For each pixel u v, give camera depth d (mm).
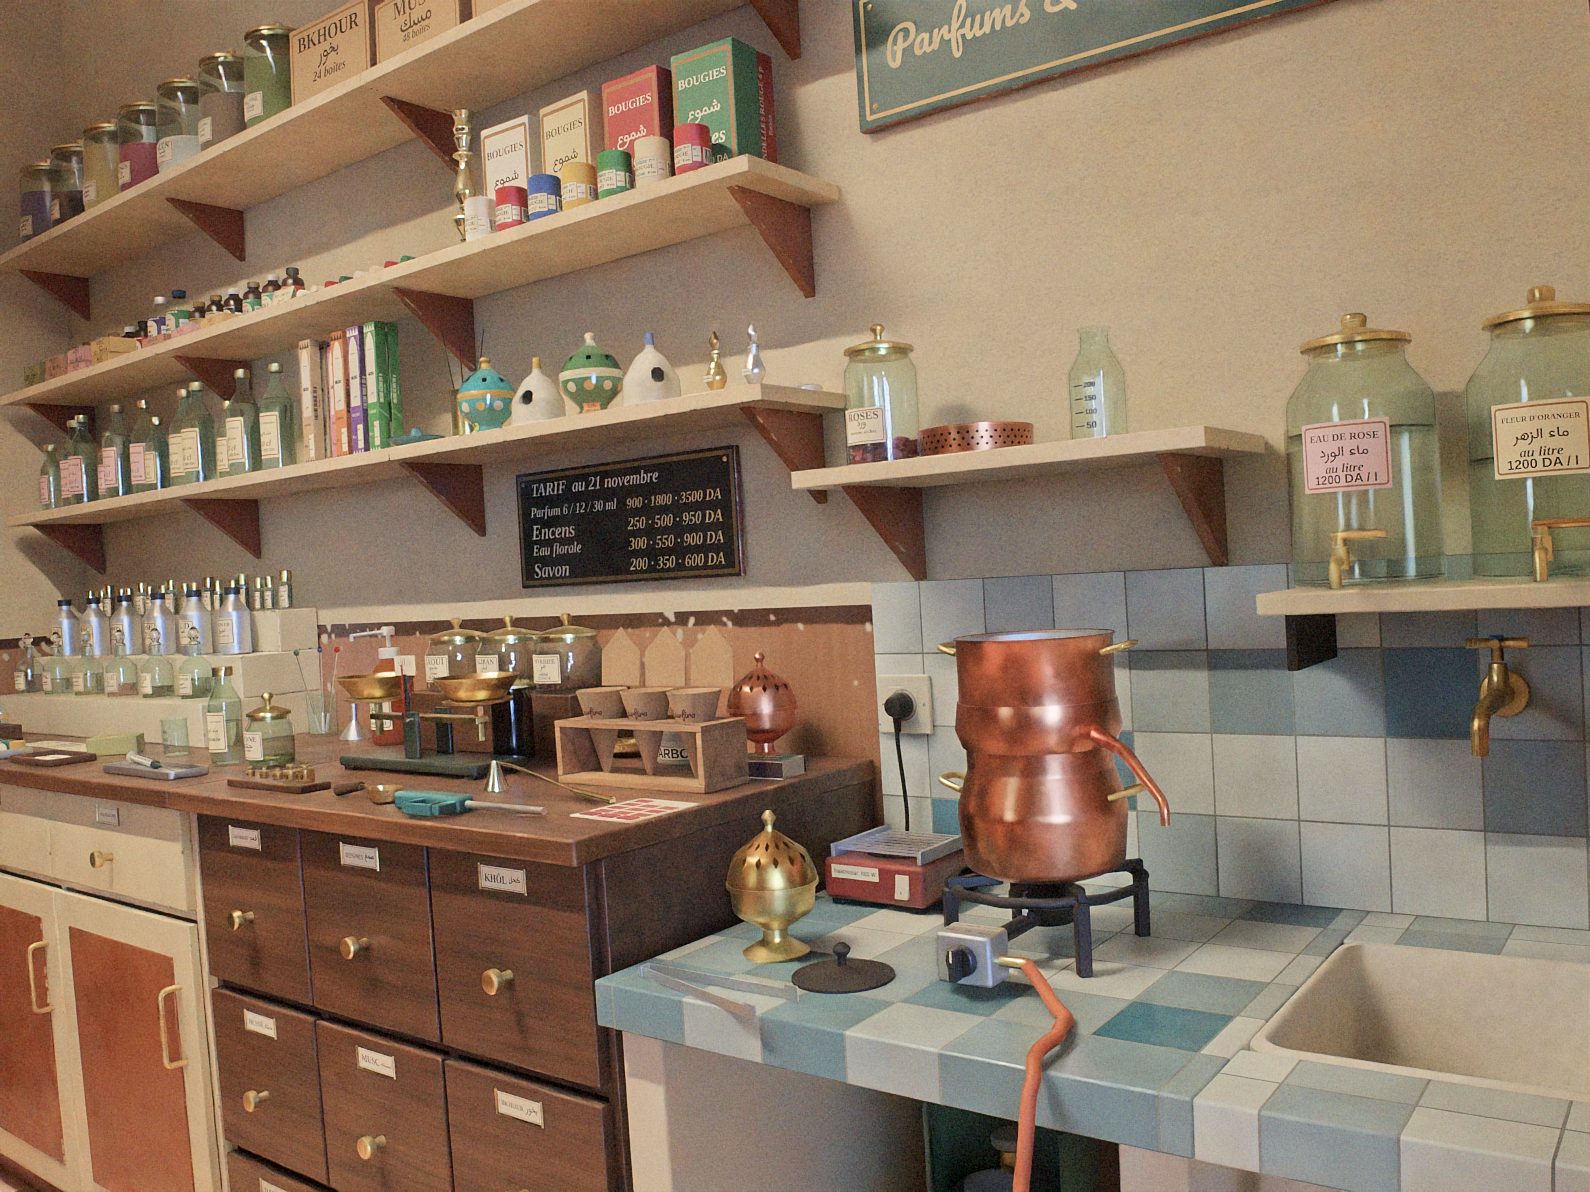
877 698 1825
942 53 1706
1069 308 1636
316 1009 1778
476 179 2304
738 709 1818
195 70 2876
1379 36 1396
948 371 1746
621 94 1891
